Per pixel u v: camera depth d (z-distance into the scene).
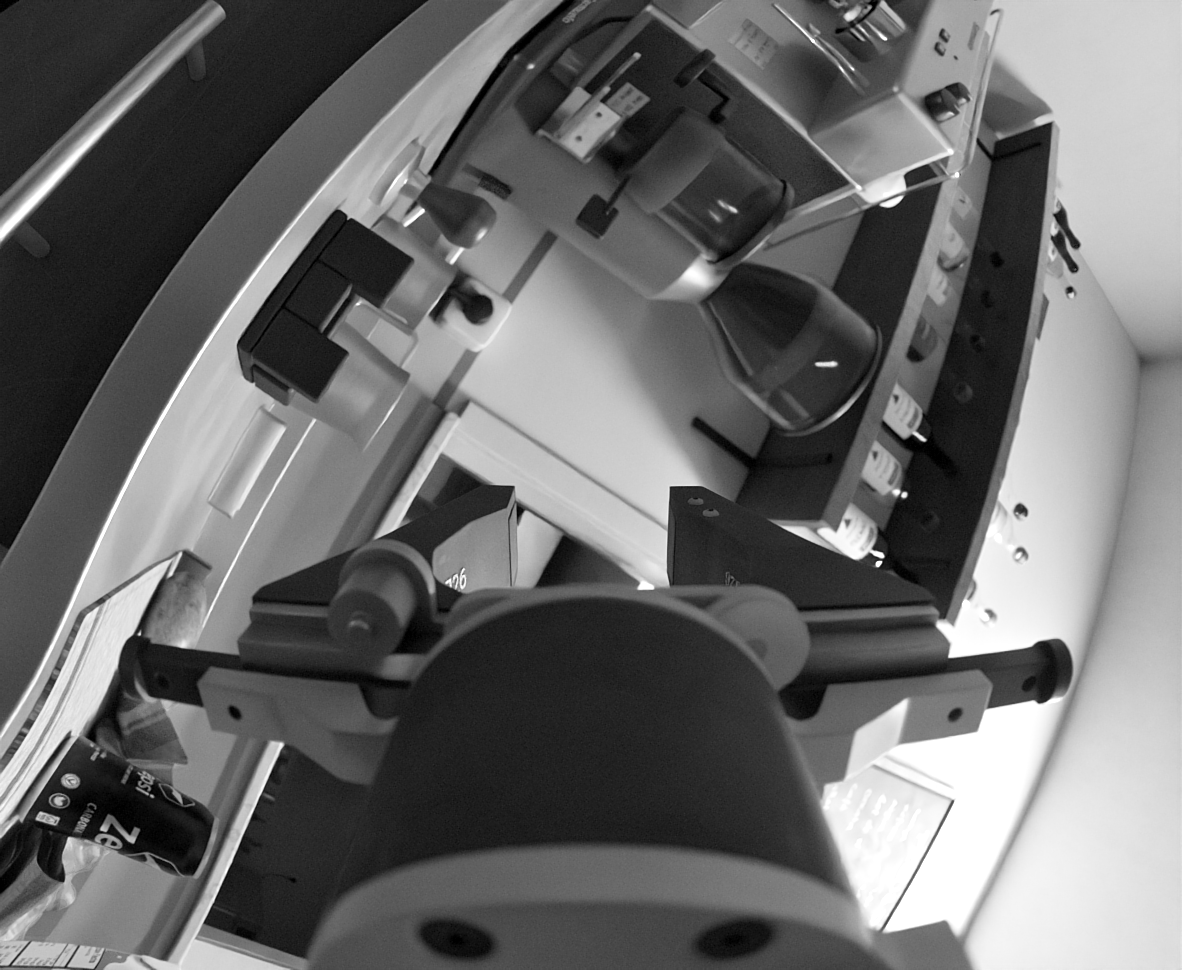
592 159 0.728
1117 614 1.734
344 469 0.899
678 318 1.130
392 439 0.928
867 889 1.299
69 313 0.267
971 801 1.485
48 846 0.350
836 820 1.247
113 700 0.541
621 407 1.080
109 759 0.354
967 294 1.457
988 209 1.531
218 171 0.303
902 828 1.341
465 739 0.064
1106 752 1.523
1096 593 1.785
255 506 0.829
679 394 1.125
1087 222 1.715
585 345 1.057
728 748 0.064
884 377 1.022
